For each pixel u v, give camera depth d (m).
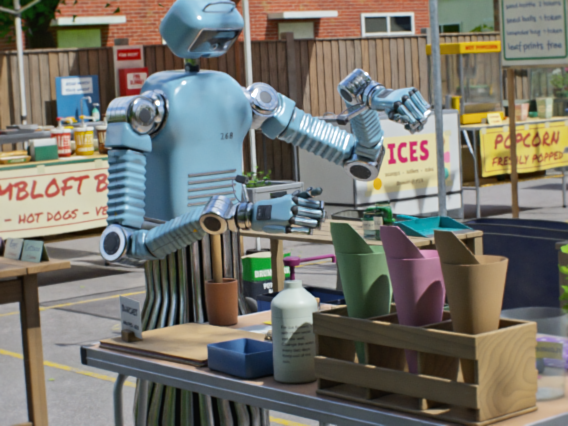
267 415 3.704
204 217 3.250
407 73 15.024
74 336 7.257
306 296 2.734
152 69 13.026
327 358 2.607
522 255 6.243
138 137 3.458
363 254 2.552
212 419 3.574
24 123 12.088
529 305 6.245
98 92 12.526
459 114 11.069
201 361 2.935
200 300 3.596
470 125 11.357
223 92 3.593
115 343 3.148
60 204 8.830
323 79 14.313
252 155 9.758
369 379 2.524
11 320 7.825
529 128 11.541
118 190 3.442
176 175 3.541
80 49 12.519
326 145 3.742
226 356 2.839
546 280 6.159
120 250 3.393
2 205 8.580
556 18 8.054
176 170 3.539
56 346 7.012
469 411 2.415
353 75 3.540
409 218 5.875
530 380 2.410
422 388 2.424
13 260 4.460
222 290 3.365
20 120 12.208
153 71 13.035
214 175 3.603
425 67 15.198
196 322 3.579
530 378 2.410
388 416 2.463
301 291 2.739
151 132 3.516
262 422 3.685
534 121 11.588
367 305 2.578
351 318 2.545
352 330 2.545
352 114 3.511
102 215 9.031
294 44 14.048
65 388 6.061
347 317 2.554
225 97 3.595
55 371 6.420
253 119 3.709
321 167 10.686
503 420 2.378
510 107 8.411
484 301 2.371
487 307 2.376
